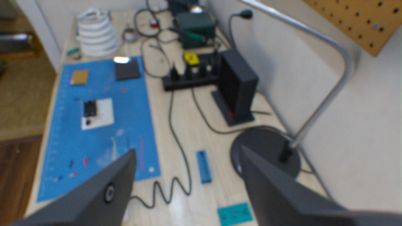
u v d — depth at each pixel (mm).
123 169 102
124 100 693
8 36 1741
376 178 405
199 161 546
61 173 527
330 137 505
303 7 513
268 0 644
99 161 553
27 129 1656
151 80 763
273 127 643
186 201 500
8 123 1685
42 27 1041
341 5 387
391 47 342
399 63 335
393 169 372
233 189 523
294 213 75
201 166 537
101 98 694
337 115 474
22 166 1458
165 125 638
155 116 658
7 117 1723
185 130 629
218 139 614
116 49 861
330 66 469
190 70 678
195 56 837
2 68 2047
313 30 326
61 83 732
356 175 449
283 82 644
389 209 392
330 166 520
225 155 581
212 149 591
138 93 716
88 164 546
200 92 735
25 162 1478
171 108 678
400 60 333
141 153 571
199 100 710
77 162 548
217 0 1042
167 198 503
